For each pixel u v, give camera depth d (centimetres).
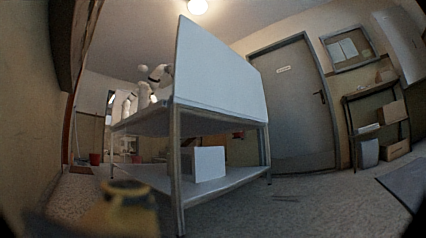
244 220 68.1
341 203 48.3
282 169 174.4
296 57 193.1
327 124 146.3
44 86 50.8
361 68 112.4
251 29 236.4
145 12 186.6
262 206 85.1
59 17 32.3
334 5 138.8
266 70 226.7
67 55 56.5
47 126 64.6
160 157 419.3
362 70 111.3
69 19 36.0
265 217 67.0
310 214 53.5
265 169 133.8
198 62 93.3
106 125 620.4
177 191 59.7
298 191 97.0
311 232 36.5
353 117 115.4
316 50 162.3
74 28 45.6
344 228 25.9
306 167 152.0
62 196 56.5
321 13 156.8
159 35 241.5
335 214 41.1
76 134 232.5
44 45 36.5
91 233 5.9
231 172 134.1
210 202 105.9
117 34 219.4
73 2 29.7
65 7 29.7
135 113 100.8
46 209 28.9
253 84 154.5
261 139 201.8
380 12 67.2
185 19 95.0
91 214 17.2
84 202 64.7
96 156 232.7
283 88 201.2
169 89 522.5
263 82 226.8
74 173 130.7
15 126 19.1
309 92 172.1
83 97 292.2
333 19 142.4
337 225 31.2
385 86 78.1
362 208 30.2
